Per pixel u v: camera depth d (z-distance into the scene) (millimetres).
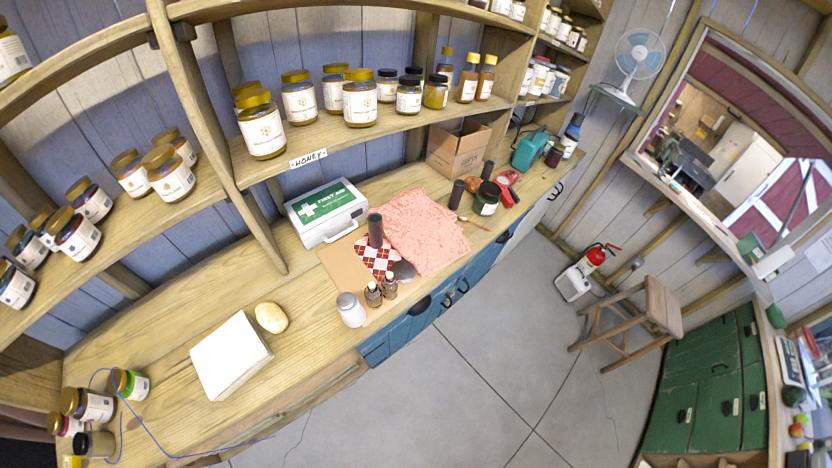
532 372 1148
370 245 608
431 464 819
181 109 335
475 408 1016
